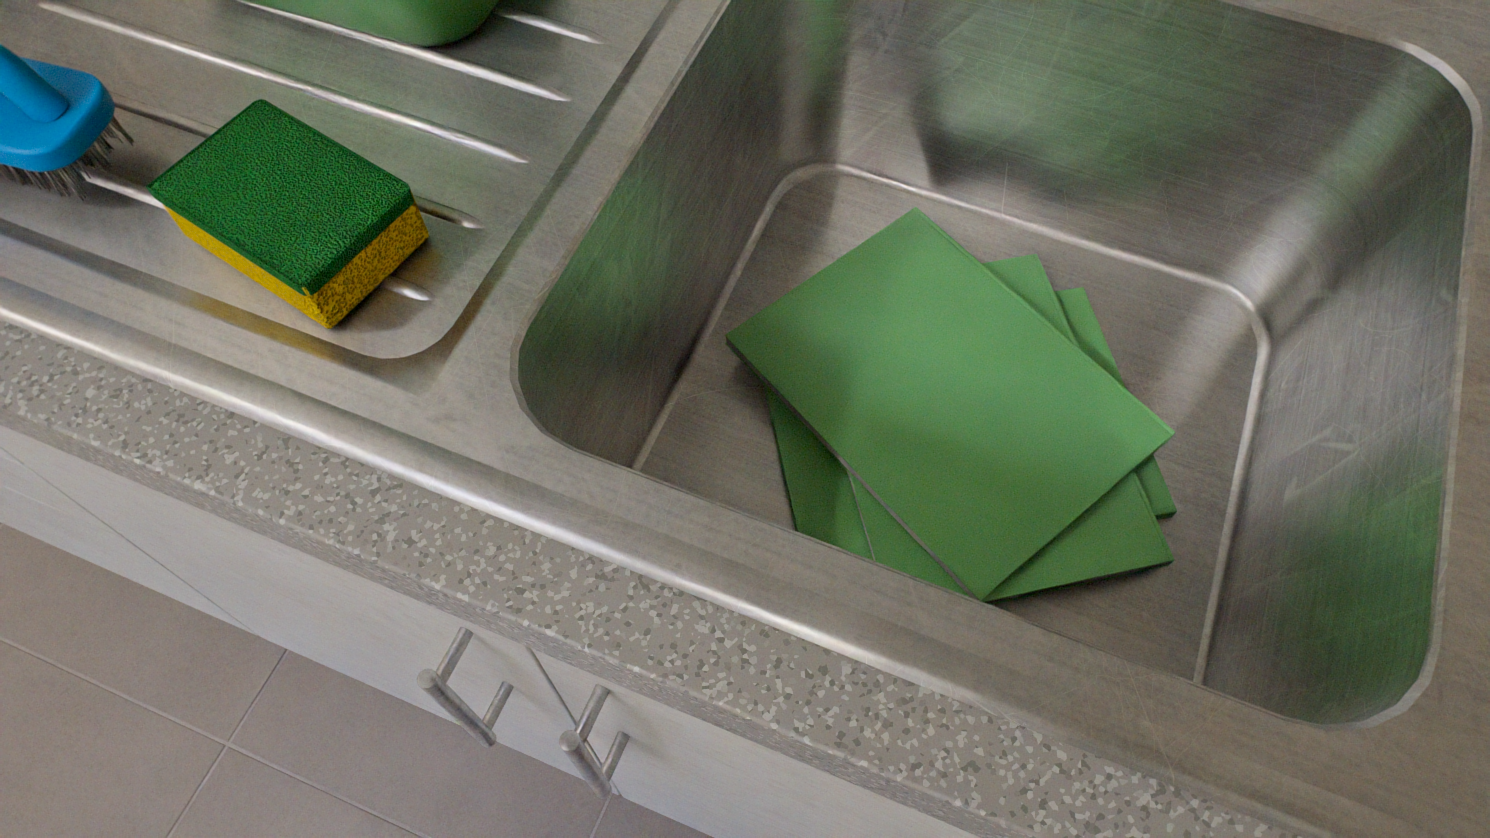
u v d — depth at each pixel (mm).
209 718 1259
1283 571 534
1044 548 598
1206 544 620
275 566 714
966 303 671
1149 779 361
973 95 670
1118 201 693
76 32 546
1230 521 626
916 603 390
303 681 1282
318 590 728
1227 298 709
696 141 575
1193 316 701
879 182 756
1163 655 586
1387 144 576
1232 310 704
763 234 733
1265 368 677
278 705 1268
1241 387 674
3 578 1344
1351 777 360
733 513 407
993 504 601
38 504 939
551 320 473
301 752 1241
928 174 738
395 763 1235
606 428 582
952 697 375
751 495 633
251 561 737
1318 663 462
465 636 627
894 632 383
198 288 466
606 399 568
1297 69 574
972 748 366
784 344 654
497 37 547
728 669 379
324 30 548
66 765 1231
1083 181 691
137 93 525
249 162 455
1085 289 711
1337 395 552
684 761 727
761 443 651
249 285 467
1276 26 560
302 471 417
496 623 405
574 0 561
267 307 461
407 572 397
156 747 1242
